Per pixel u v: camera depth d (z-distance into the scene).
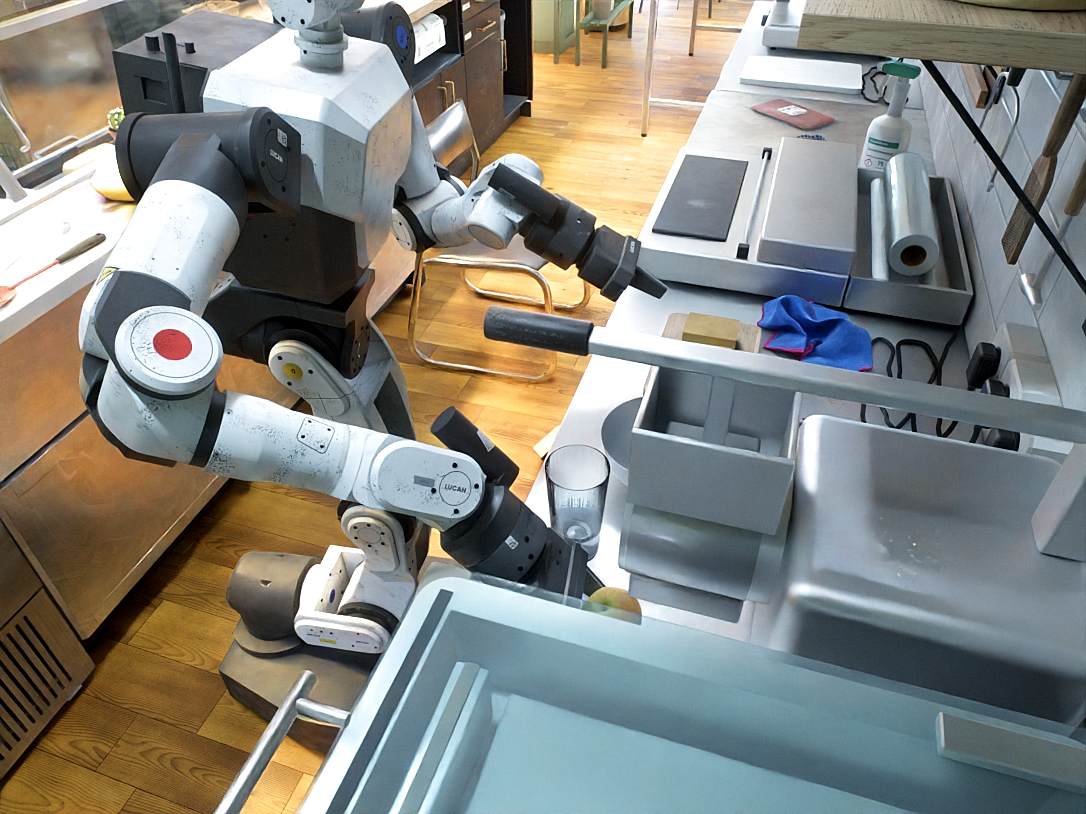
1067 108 0.898
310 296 1.053
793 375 0.596
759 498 0.630
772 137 2.029
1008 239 1.025
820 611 0.590
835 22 0.642
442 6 3.520
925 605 0.579
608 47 5.882
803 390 0.599
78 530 1.666
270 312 1.111
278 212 0.825
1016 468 0.690
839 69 2.423
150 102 0.899
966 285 1.305
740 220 1.496
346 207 0.924
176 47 0.818
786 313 1.287
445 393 2.643
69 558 1.656
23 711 1.698
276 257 0.995
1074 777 0.416
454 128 2.542
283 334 1.144
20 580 1.559
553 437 2.323
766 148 1.717
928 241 1.311
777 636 0.630
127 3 5.614
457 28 3.561
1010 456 0.702
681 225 1.464
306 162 0.875
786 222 1.380
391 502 0.671
